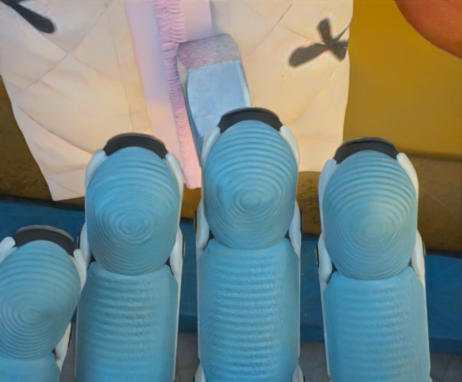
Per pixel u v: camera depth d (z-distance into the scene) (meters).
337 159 0.163
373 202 0.158
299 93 0.287
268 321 0.178
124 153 0.155
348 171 0.160
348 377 0.177
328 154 0.331
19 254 0.147
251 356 0.179
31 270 0.146
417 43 0.489
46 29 0.254
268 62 0.272
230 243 0.173
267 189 0.160
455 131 0.550
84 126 0.285
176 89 0.274
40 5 0.248
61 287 0.147
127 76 0.269
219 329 0.179
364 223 0.160
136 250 0.162
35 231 0.150
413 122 0.538
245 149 0.159
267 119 0.163
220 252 0.175
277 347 0.180
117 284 0.168
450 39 0.373
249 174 0.159
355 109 0.524
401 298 0.173
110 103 0.276
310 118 0.303
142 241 0.160
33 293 0.146
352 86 0.509
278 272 0.176
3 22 0.255
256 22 0.259
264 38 0.263
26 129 0.297
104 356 0.172
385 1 0.463
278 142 0.161
